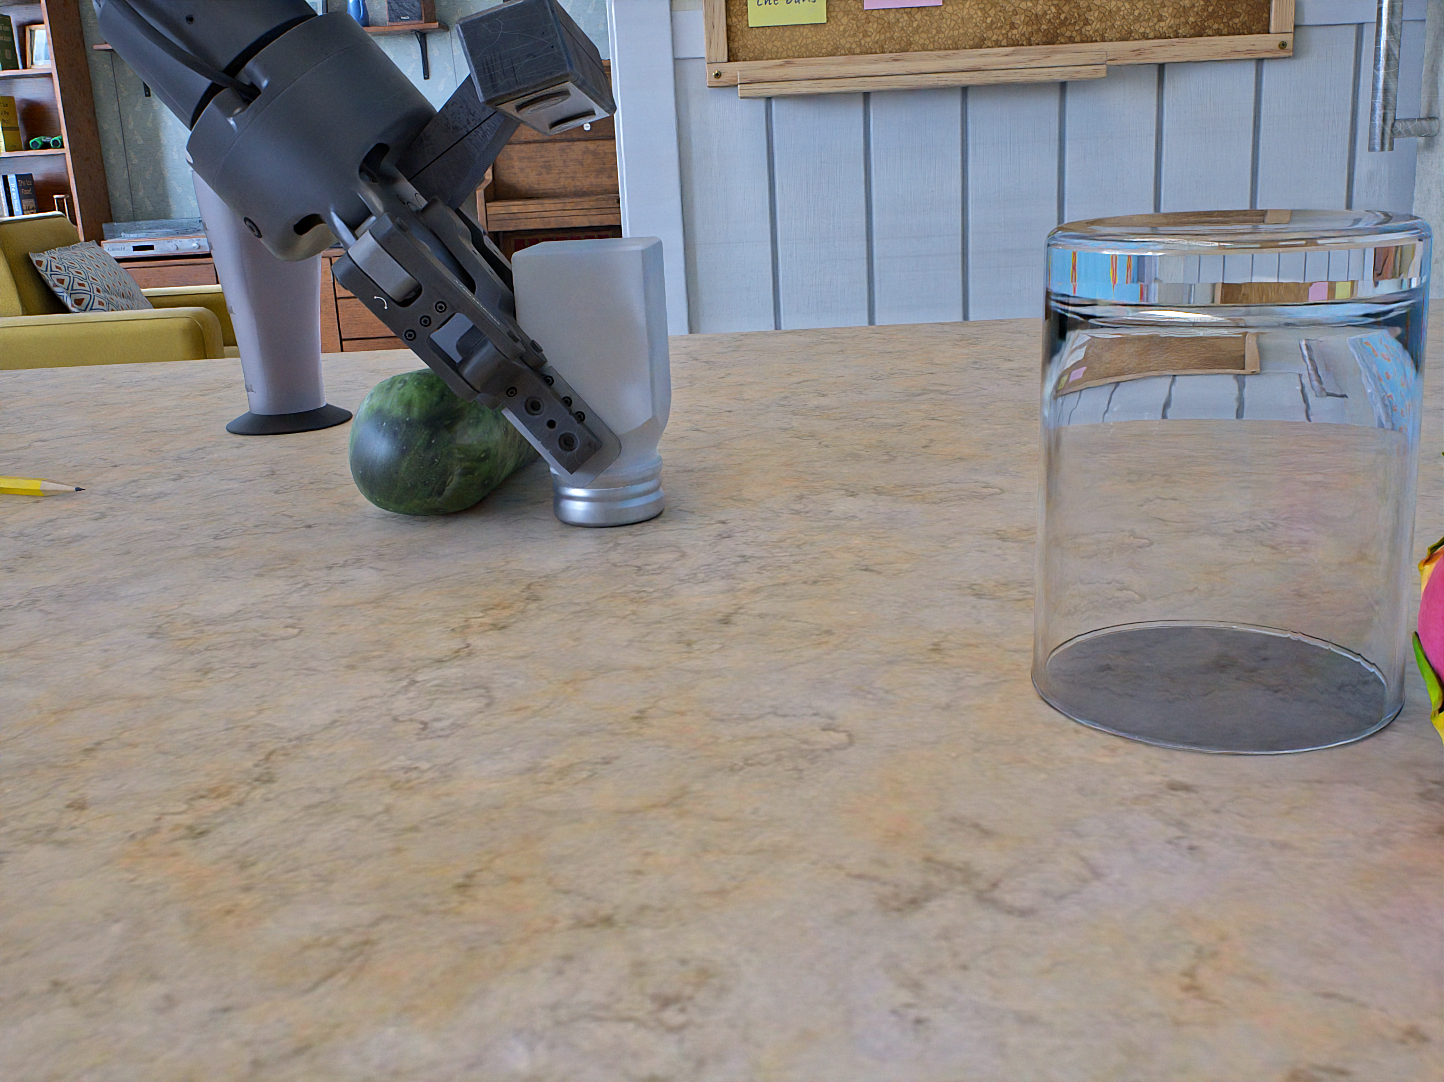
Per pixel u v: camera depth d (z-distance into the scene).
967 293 1.441
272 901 0.260
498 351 0.447
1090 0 1.351
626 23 1.363
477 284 0.469
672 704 0.340
